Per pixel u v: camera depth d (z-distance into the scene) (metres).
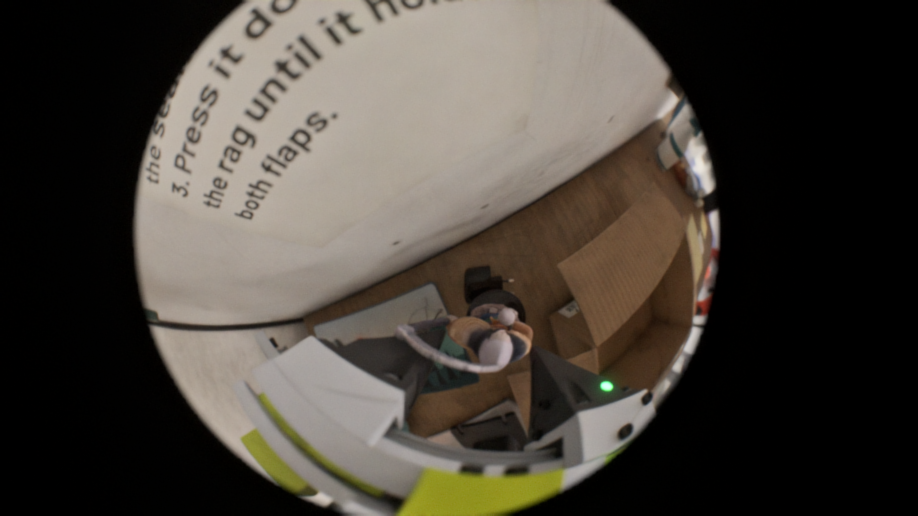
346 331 0.297
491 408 0.177
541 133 0.084
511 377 0.119
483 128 0.065
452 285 0.257
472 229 0.236
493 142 0.077
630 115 0.078
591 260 0.113
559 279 0.205
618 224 0.108
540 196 0.243
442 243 0.234
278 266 0.095
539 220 0.234
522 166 0.118
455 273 0.260
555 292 0.203
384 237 0.134
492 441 0.131
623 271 0.088
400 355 0.058
